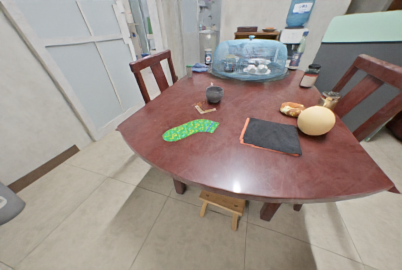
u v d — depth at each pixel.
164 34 2.514
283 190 0.359
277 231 0.950
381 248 0.897
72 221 1.024
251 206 1.077
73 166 1.402
